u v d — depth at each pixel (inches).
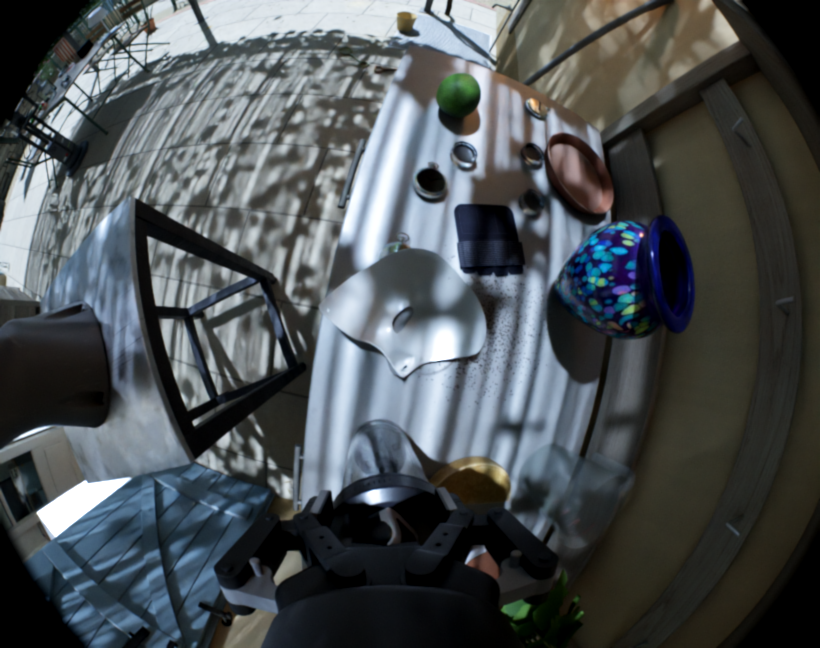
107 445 8.45
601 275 8.58
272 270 42.65
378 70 44.56
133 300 9.41
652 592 5.19
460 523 4.24
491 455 13.72
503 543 3.61
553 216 14.39
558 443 14.63
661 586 4.94
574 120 15.16
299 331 43.69
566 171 14.44
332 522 5.75
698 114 6.37
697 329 9.32
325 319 12.10
